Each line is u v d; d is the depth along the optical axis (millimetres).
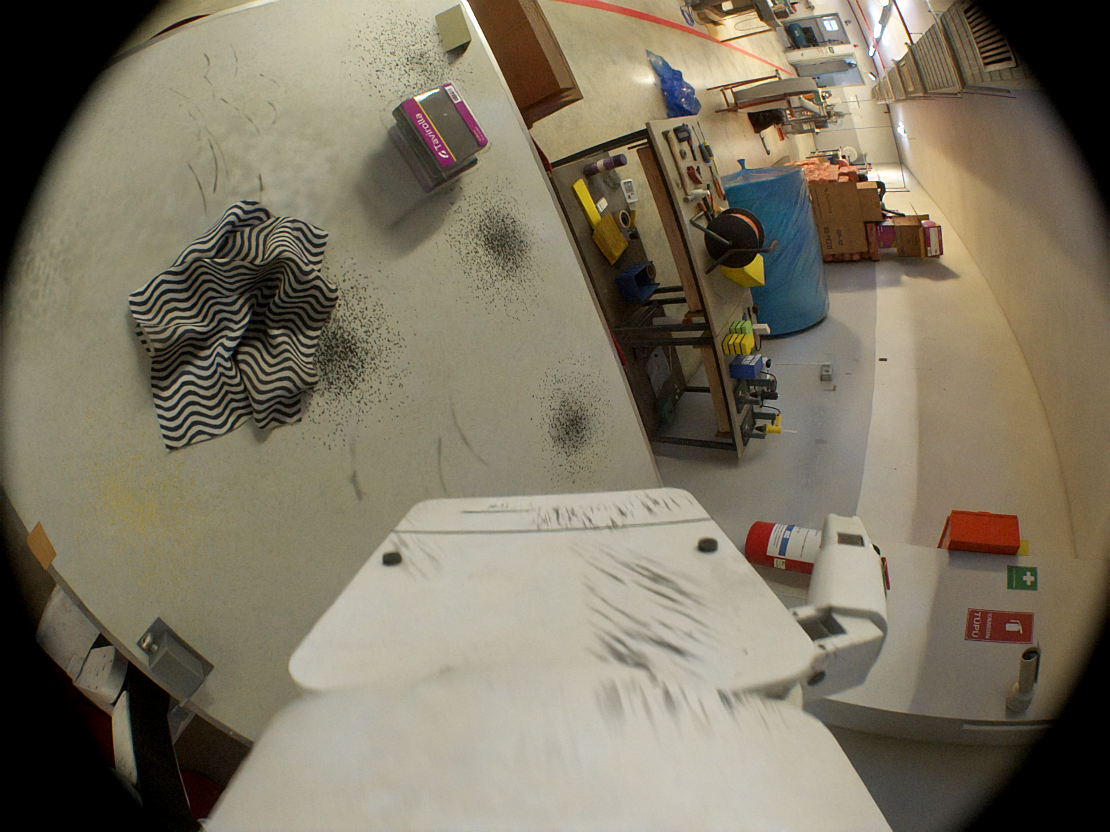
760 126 4674
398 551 89
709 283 1815
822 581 79
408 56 492
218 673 355
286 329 433
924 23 1691
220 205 351
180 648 310
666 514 105
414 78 510
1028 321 1632
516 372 725
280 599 439
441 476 627
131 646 264
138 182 256
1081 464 883
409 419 582
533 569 82
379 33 443
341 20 390
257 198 385
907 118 5106
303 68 378
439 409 618
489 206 653
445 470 632
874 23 4155
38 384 189
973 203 2529
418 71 512
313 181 436
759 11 3239
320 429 486
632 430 993
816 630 66
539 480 780
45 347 194
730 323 2015
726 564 78
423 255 576
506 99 648
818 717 1040
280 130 384
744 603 64
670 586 72
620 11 2427
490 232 660
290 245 384
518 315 719
